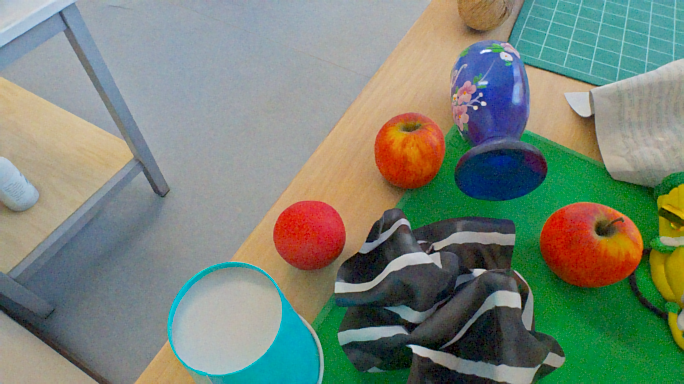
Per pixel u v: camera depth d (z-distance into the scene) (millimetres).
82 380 914
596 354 317
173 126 1665
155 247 1363
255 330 217
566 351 318
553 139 446
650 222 385
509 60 398
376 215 388
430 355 267
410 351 272
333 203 394
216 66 1875
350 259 316
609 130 404
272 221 382
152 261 1335
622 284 349
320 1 2183
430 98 477
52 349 1089
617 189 405
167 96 1761
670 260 333
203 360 209
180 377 306
